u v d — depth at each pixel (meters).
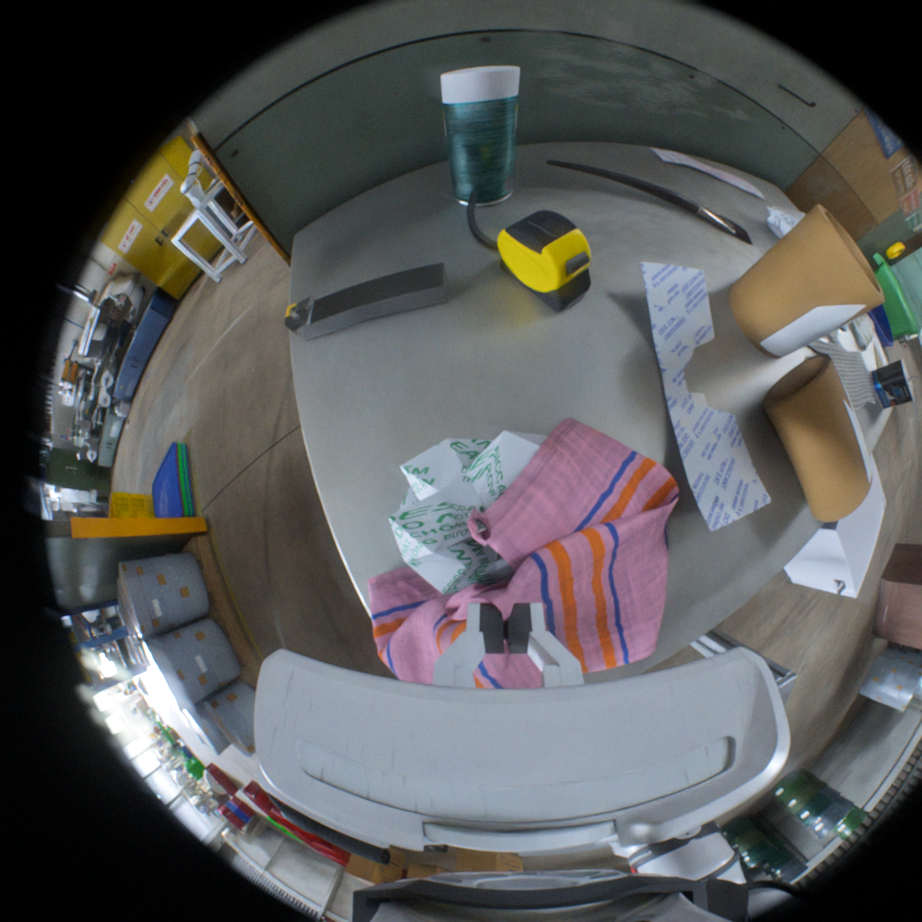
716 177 0.281
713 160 0.297
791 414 0.190
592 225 0.248
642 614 0.210
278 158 0.084
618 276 0.245
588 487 0.186
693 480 0.218
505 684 0.160
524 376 0.234
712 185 0.275
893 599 0.907
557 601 0.161
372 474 0.223
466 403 0.230
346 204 0.236
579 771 0.062
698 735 0.067
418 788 0.053
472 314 0.235
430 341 0.231
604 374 0.238
